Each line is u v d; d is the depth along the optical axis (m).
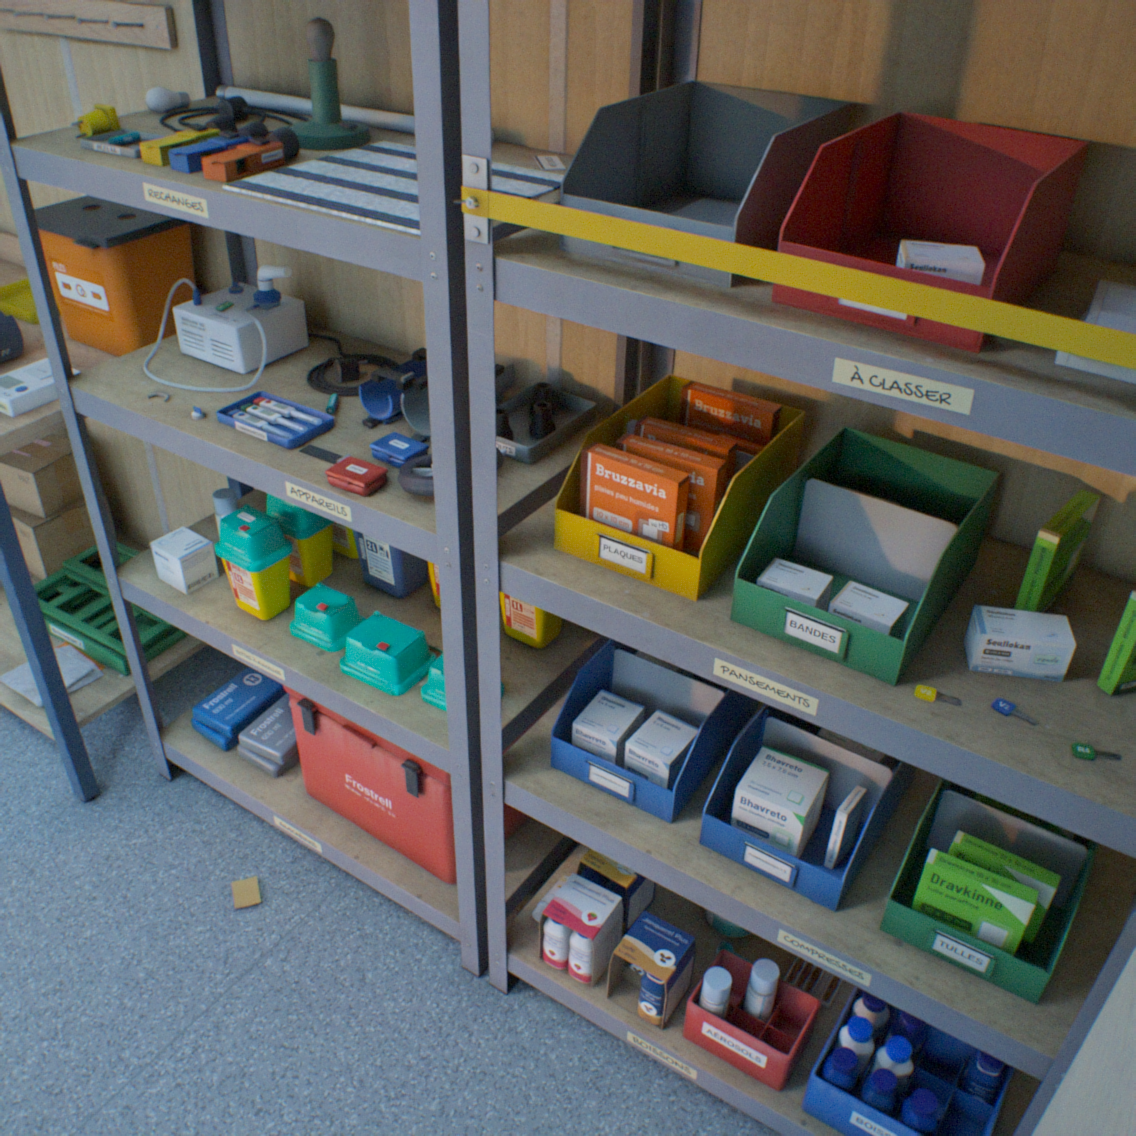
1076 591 1.354
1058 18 1.133
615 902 1.786
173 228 1.986
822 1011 1.768
